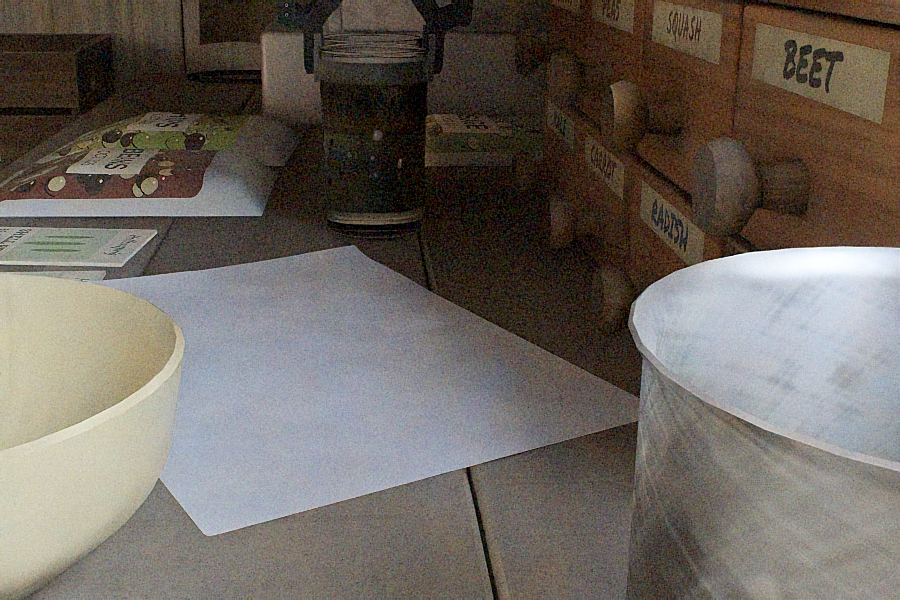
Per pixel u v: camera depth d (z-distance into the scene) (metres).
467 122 1.069
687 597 0.177
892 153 0.314
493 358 0.552
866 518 0.148
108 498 0.321
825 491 0.151
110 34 2.014
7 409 0.427
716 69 0.466
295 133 1.124
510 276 0.687
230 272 0.680
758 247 0.420
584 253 0.739
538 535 0.391
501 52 1.184
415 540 0.387
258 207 0.830
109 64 1.994
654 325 0.204
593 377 0.530
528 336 0.585
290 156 1.043
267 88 1.175
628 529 0.396
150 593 0.354
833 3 0.349
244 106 1.359
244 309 0.618
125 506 0.331
